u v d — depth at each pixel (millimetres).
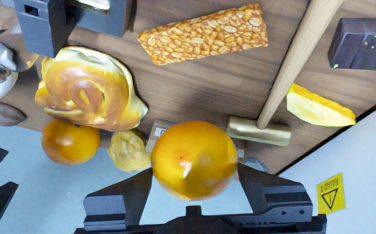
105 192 227
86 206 227
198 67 353
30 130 581
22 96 470
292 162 506
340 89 346
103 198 224
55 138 436
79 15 284
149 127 486
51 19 234
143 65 366
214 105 409
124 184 243
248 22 274
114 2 265
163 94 407
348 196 345
